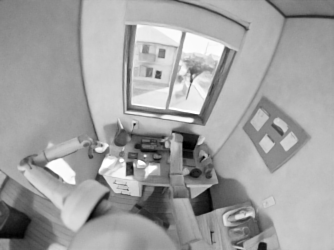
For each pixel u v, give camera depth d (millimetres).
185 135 1120
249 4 387
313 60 268
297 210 288
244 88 870
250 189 769
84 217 196
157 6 467
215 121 1134
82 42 590
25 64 236
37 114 397
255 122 873
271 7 340
